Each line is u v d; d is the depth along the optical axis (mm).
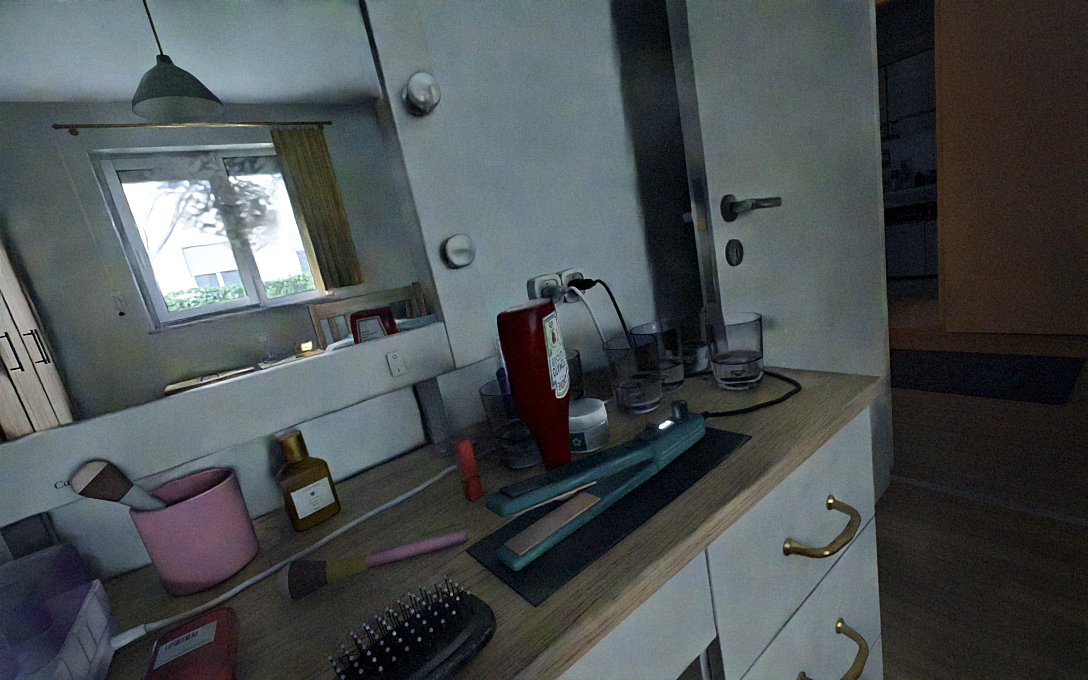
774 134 988
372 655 317
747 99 917
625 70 964
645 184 1018
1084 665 929
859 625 678
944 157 2677
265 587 449
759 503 492
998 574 1168
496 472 590
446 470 612
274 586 448
